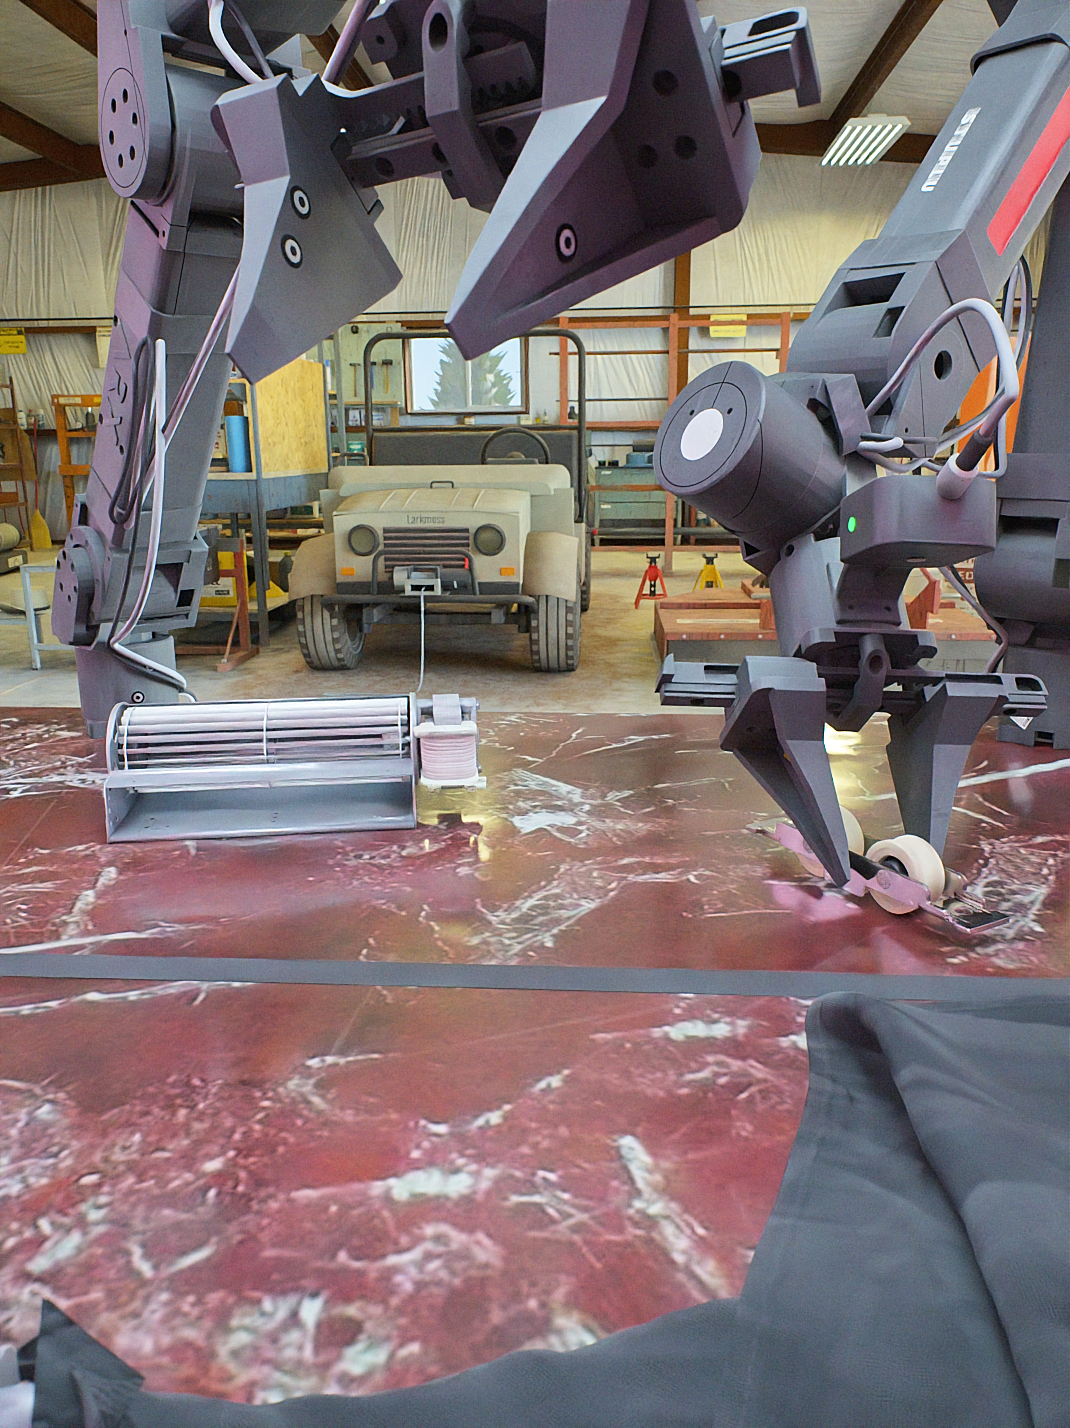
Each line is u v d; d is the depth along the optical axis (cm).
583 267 24.9
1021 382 795.9
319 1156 27.8
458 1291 23.3
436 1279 23.7
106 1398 14.8
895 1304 21.7
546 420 1076.3
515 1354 20.8
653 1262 24.1
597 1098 30.1
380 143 29.0
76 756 64.0
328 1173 27.2
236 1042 33.1
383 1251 24.5
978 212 48.6
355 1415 18.9
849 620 44.4
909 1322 21.3
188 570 65.7
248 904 43.1
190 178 48.6
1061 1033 33.0
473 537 447.9
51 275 1095.9
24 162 1051.7
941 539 38.4
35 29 767.4
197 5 45.2
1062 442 59.2
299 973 37.4
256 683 475.5
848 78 876.6
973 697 43.1
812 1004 33.5
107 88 48.7
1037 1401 18.7
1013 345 790.1
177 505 62.3
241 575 518.4
